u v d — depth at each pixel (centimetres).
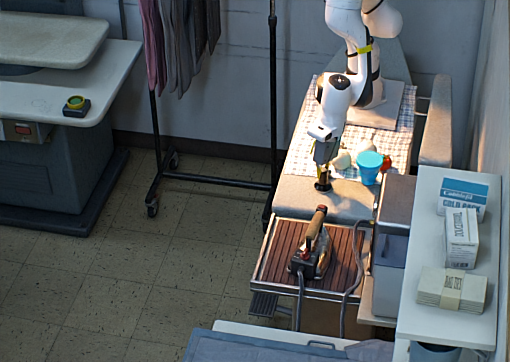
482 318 168.9
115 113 450.2
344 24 273.6
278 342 249.3
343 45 363.1
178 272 394.1
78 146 400.6
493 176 200.4
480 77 341.5
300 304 261.8
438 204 189.2
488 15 330.3
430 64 393.1
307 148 312.4
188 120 443.0
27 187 409.0
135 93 439.3
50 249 405.9
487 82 294.3
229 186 436.9
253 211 423.1
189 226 416.1
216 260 399.3
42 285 389.0
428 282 171.5
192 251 403.8
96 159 425.3
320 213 270.0
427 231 187.4
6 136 364.2
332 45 398.1
